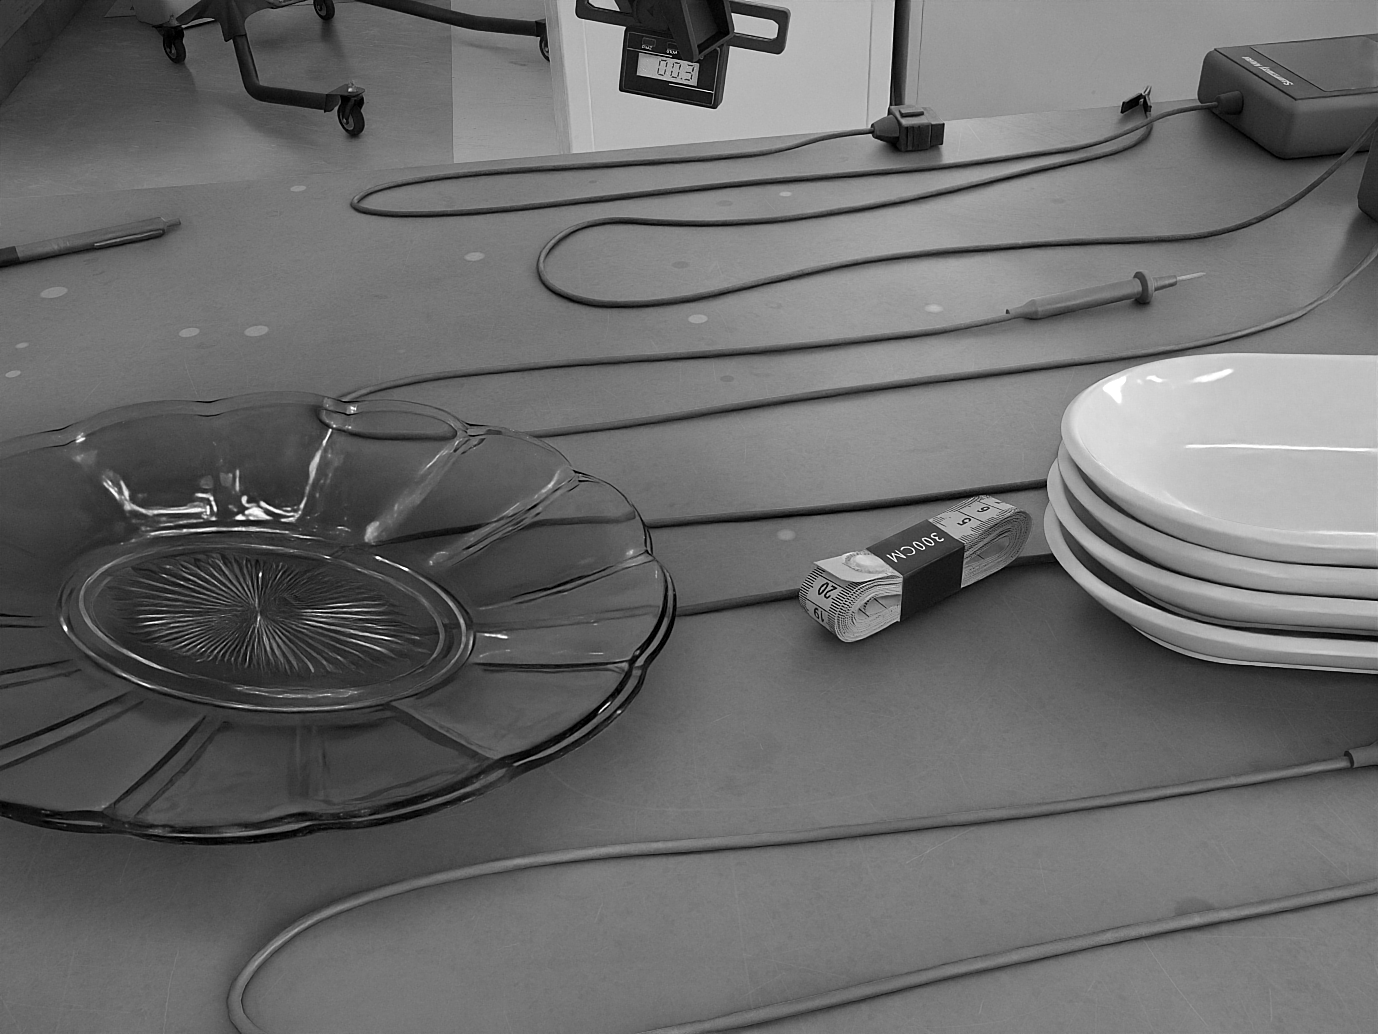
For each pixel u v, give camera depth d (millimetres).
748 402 621
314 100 3059
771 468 581
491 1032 361
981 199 815
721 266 749
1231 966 371
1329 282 709
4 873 412
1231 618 446
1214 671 468
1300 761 432
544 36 3447
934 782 429
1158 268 729
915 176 848
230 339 695
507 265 759
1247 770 430
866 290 719
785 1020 361
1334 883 393
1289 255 737
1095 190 820
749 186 844
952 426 604
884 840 411
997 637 486
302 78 3440
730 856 407
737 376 647
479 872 402
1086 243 756
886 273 735
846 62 2246
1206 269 726
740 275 739
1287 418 492
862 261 744
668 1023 362
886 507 554
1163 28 2297
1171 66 2338
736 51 2207
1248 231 764
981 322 677
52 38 3759
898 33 2290
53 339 700
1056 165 850
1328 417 491
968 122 925
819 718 455
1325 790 422
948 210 803
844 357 659
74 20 3940
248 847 416
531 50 3579
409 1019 365
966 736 446
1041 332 674
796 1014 363
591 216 812
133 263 775
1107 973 370
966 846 408
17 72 3458
